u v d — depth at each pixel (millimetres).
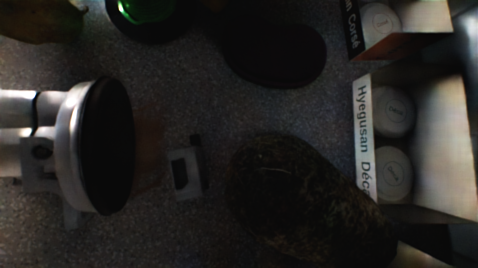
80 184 95
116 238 180
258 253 196
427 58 243
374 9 230
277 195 112
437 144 202
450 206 188
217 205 196
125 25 204
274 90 221
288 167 118
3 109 108
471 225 203
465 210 177
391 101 216
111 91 123
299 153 127
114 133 128
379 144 229
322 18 242
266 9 233
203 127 205
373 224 127
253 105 215
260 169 121
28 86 187
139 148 193
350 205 122
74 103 99
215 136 205
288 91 223
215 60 216
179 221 190
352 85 235
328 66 234
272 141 138
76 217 112
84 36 200
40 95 117
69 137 92
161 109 201
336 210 116
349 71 237
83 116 93
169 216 189
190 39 215
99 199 101
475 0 198
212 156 202
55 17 157
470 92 202
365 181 206
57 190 108
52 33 165
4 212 171
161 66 207
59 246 174
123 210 184
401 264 173
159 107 201
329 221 115
